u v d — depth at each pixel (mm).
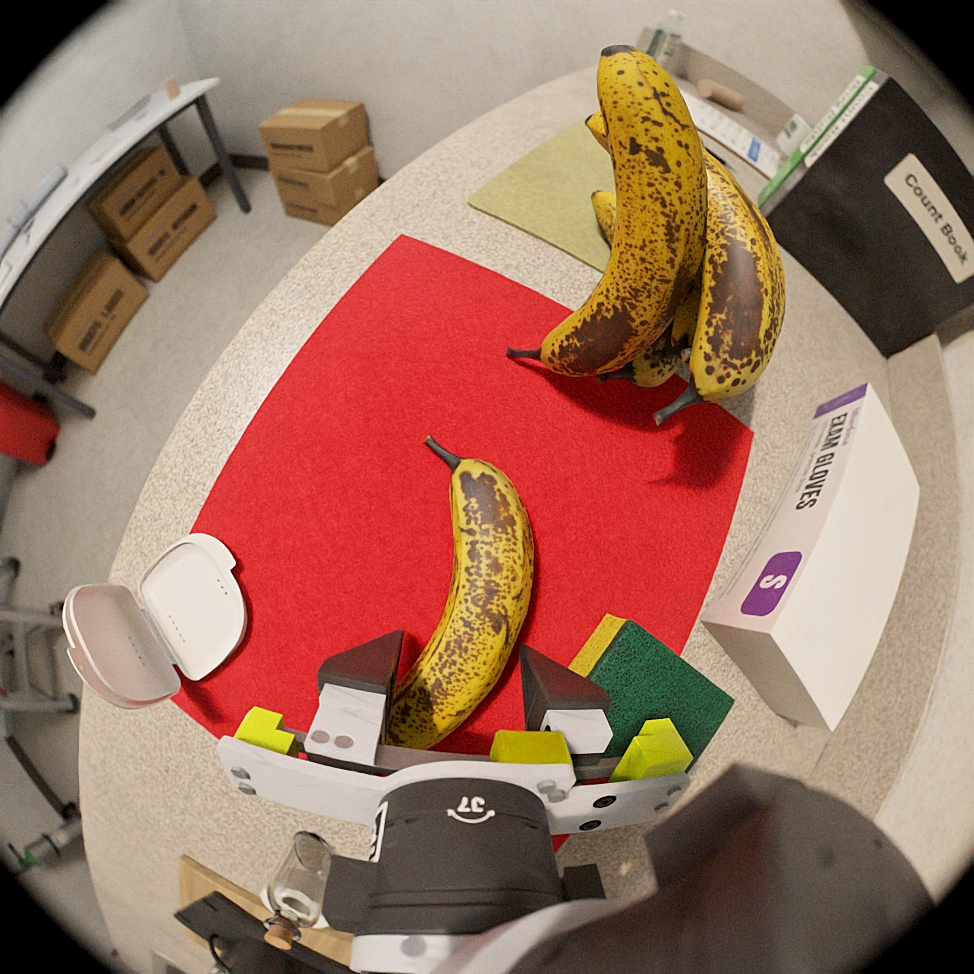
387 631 189
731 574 219
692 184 94
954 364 197
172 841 131
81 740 133
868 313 281
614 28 393
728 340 128
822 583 158
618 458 222
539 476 214
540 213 255
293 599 186
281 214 1260
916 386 247
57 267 696
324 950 115
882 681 184
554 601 202
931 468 209
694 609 211
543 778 88
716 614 201
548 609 201
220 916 101
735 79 368
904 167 99
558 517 211
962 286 131
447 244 242
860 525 170
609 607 205
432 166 260
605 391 229
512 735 104
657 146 86
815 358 275
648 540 215
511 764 92
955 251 111
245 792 84
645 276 129
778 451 245
